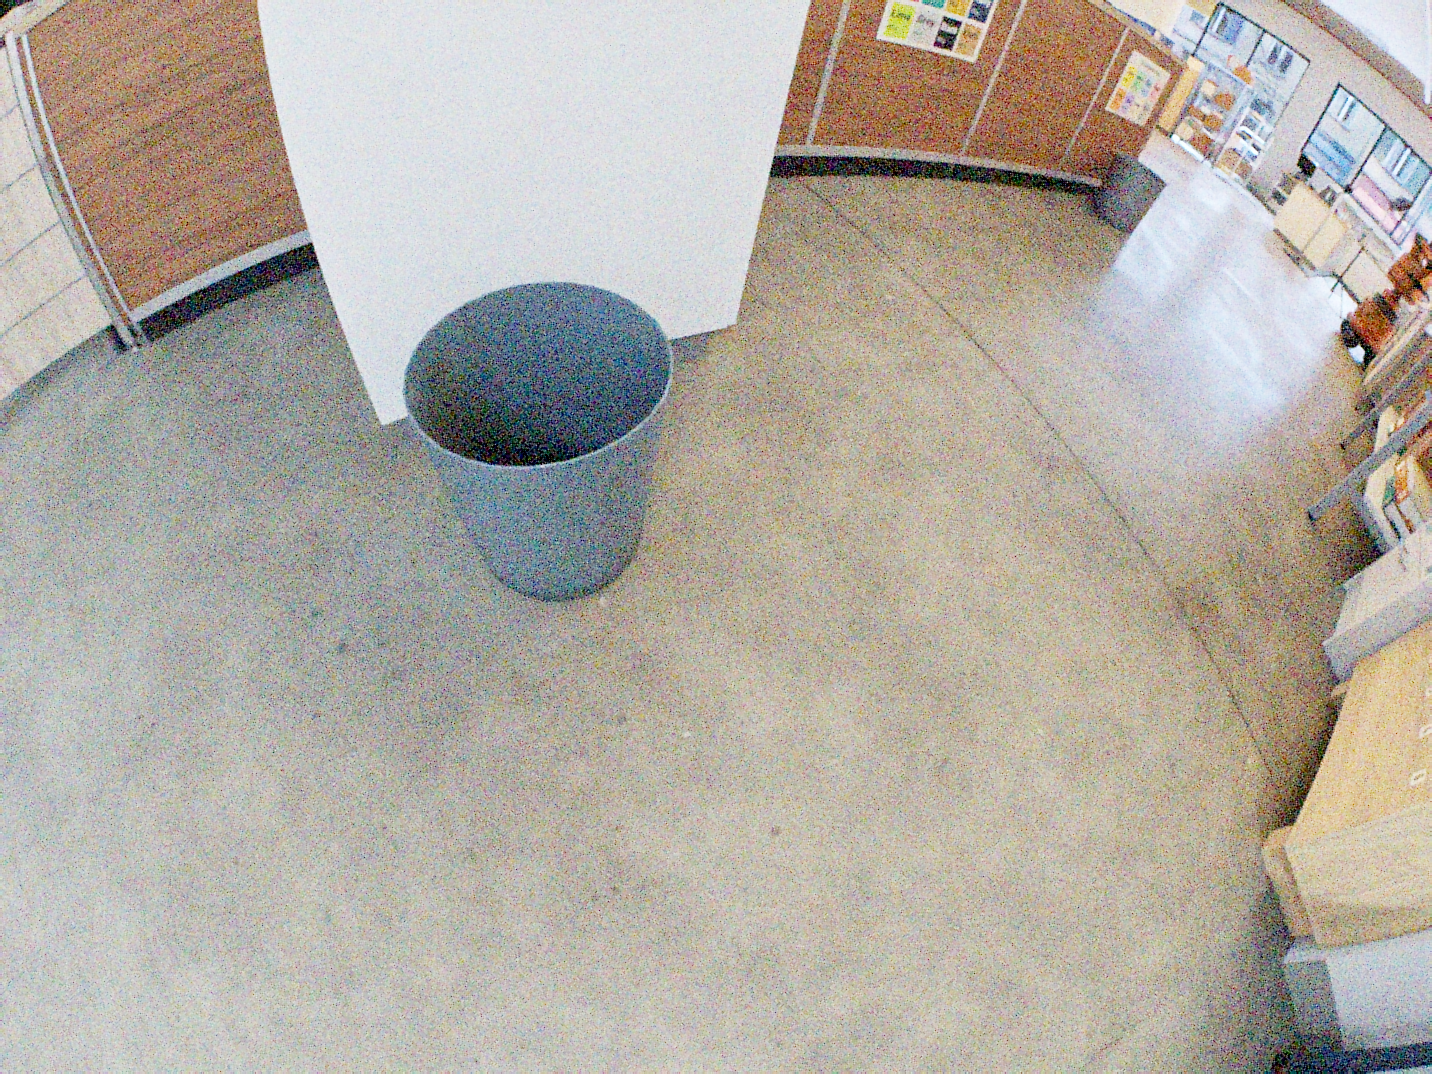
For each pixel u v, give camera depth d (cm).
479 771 62.1
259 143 70.6
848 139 140.7
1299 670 89.5
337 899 50.8
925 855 64.5
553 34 41.6
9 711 44.3
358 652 66.1
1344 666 89.0
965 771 70.7
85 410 74.9
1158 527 100.6
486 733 64.5
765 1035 51.4
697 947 56.1
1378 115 300.5
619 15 42.5
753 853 62.5
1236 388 145.1
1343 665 89.3
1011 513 94.3
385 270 55.6
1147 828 68.7
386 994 46.5
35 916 30.9
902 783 69.0
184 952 40.5
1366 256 446.3
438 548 75.2
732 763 67.5
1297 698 85.6
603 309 61.8
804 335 108.3
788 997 54.1
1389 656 70.7
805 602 79.8
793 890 60.8
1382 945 35.1
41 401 73.4
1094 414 114.5
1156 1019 52.6
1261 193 610.8
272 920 47.1
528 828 60.0
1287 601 99.3
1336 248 375.9
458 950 51.3
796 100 123.1
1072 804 69.8
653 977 53.6
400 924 51.3
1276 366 171.9
